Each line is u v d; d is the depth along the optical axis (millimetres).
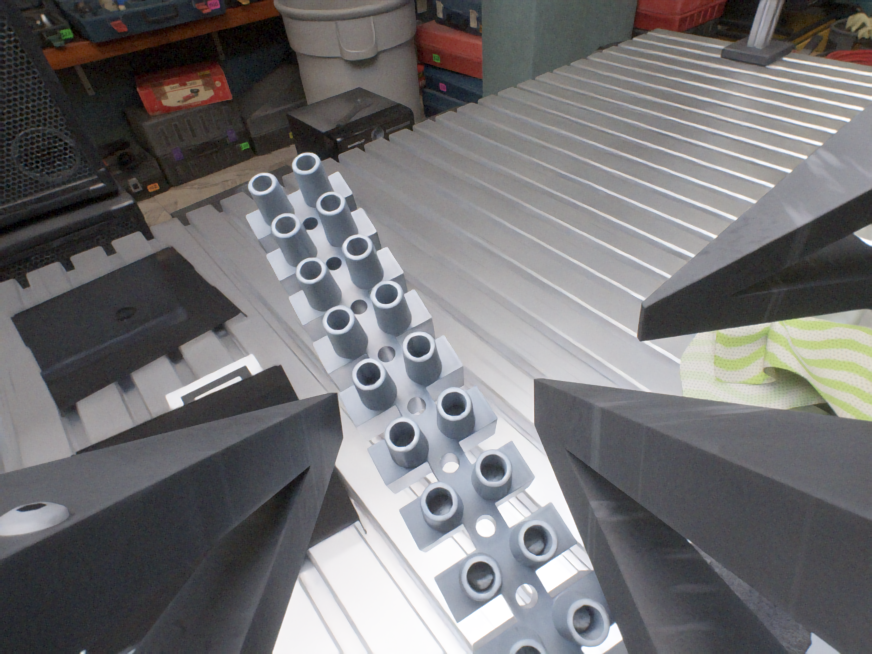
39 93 796
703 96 619
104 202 891
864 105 568
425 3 3171
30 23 2029
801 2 2041
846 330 315
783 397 304
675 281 105
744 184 474
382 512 272
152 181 2428
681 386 316
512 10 1837
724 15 2310
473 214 472
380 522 268
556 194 489
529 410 312
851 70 639
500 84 2042
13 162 818
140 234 487
